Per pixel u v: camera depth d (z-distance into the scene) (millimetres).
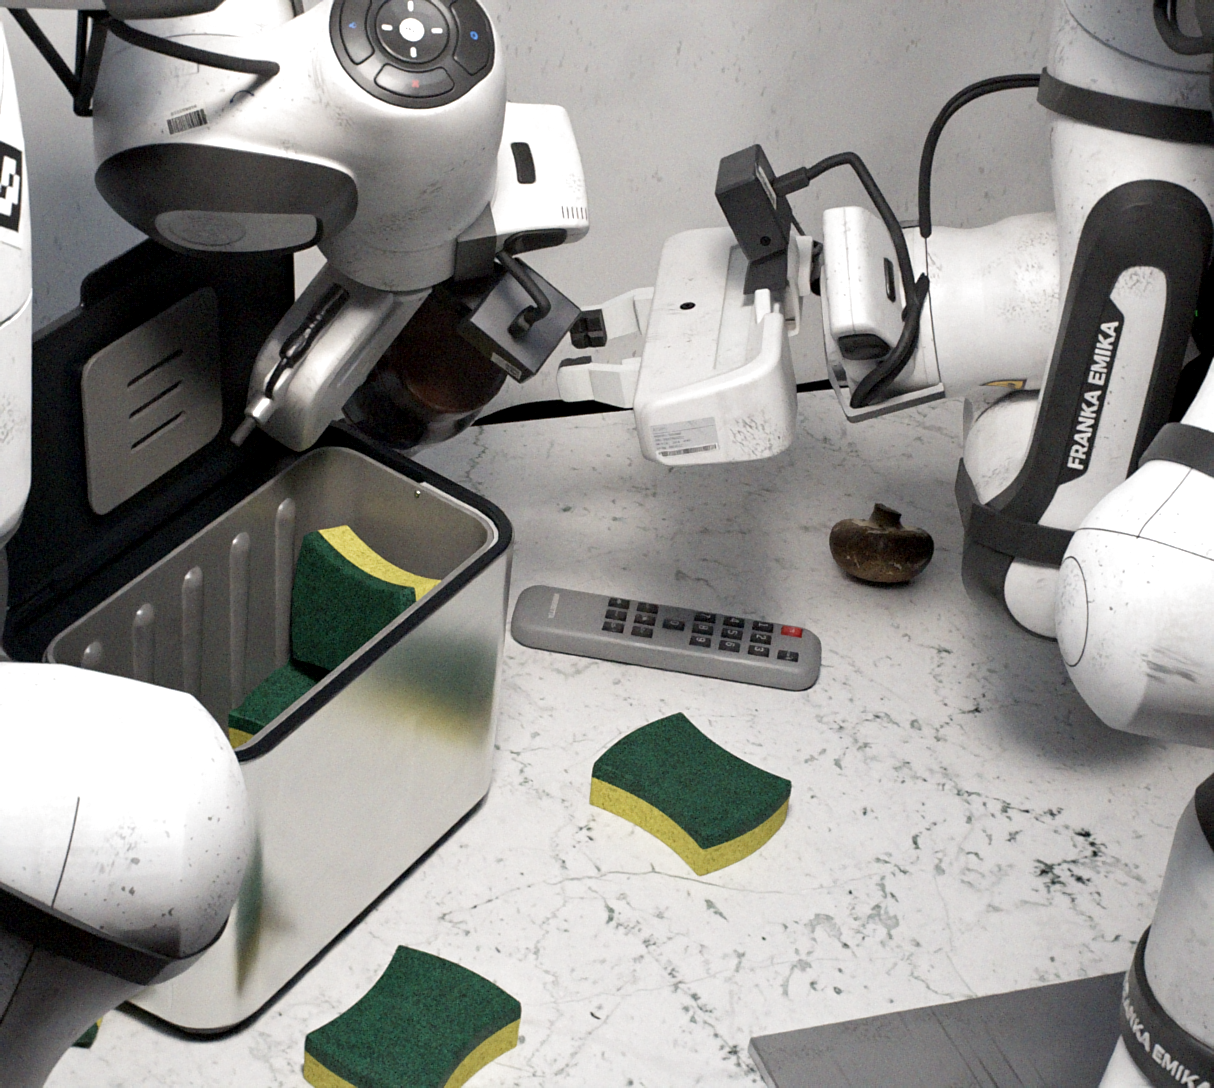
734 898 1588
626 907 1574
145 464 1471
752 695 1735
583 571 1821
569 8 1825
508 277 1480
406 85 1289
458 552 1569
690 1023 1507
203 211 1326
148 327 1442
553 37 1831
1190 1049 1308
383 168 1327
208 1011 1445
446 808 1577
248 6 1333
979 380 1570
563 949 1542
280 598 1585
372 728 1467
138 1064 1446
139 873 1003
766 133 1902
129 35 1185
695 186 1910
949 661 1782
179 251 1363
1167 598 1176
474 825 1616
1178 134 1436
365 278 1440
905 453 1967
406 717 1496
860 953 1562
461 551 1568
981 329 1548
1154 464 1218
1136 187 1443
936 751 1709
